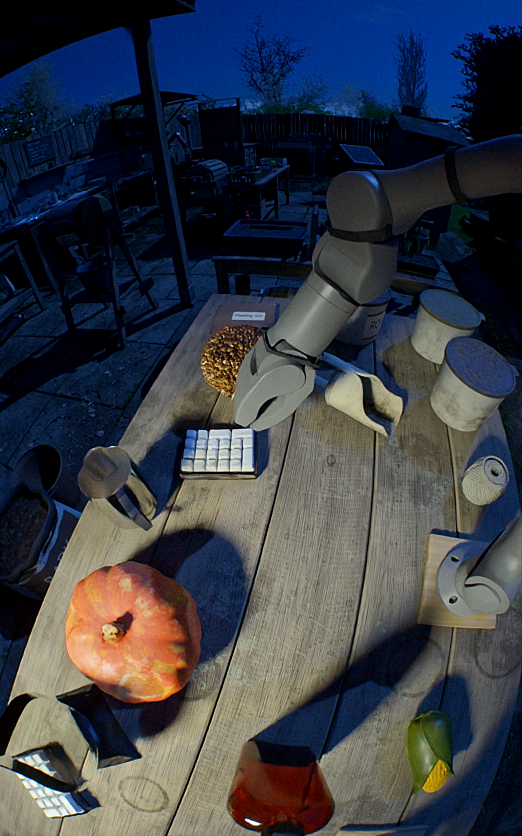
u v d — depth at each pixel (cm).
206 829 13.2
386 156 549.2
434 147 112.7
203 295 236.4
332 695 27.0
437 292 60.3
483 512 39.7
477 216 333.6
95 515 45.3
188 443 49.5
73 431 157.3
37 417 167.1
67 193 297.5
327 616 34.1
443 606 31.3
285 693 27.9
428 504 42.3
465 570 30.0
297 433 53.0
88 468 40.1
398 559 37.7
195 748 22.9
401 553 38.2
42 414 167.5
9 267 260.6
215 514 44.8
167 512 45.5
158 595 29.7
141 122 367.6
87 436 154.3
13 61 68.9
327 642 31.8
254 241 139.0
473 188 13.4
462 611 29.3
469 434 49.5
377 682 27.1
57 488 109.1
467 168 12.5
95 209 143.9
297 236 138.3
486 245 306.0
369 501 44.0
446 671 26.3
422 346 62.1
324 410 55.8
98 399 170.9
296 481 47.3
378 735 22.0
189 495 47.0
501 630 27.2
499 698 20.2
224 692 28.4
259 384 35.2
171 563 40.2
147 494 41.8
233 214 343.0
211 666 30.8
